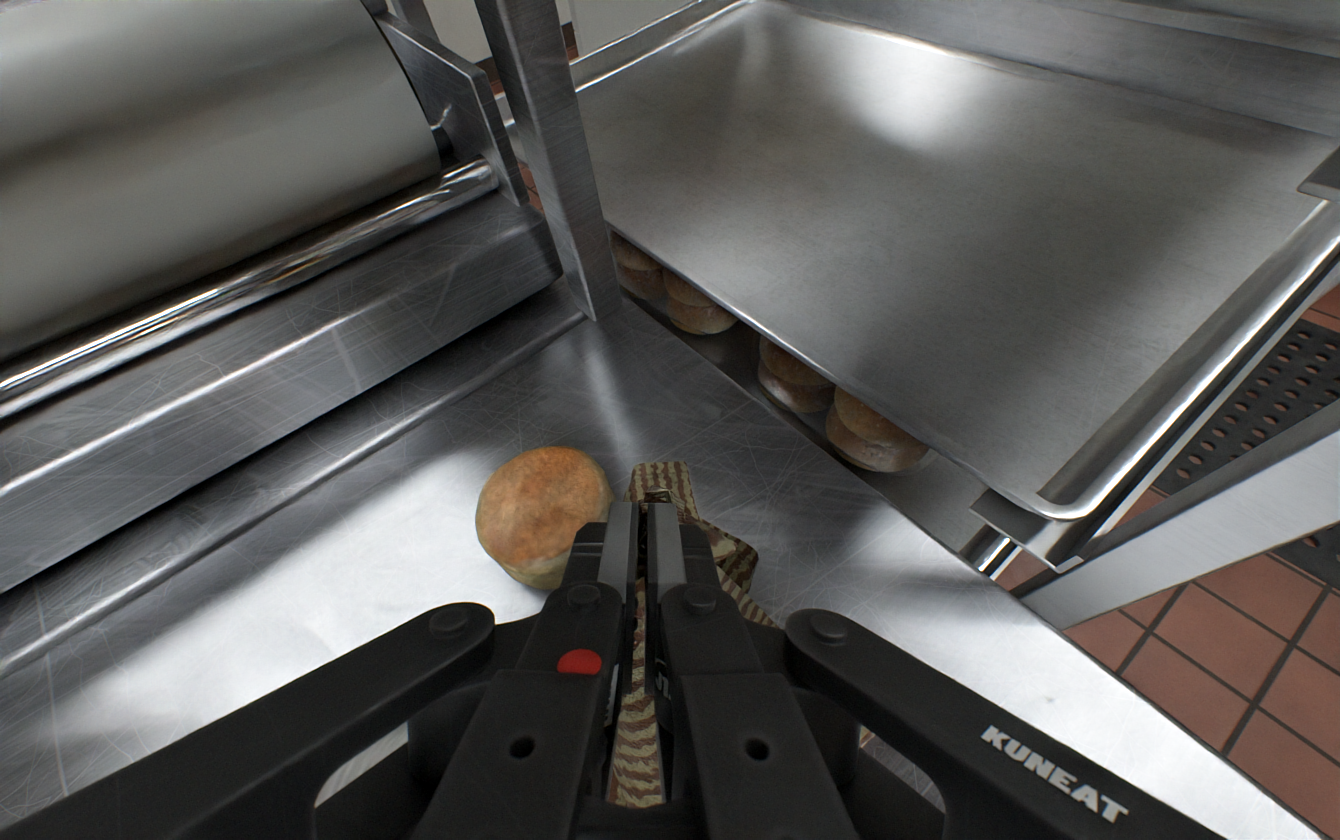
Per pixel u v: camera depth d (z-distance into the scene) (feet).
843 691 0.225
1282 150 1.437
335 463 1.197
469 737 0.170
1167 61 0.499
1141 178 1.438
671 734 0.269
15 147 0.789
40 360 0.973
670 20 2.218
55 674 0.995
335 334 1.107
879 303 1.290
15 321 0.885
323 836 0.222
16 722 0.956
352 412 1.275
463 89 1.098
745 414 1.155
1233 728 3.147
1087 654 0.844
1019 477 1.001
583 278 1.243
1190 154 1.469
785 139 1.748
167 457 1.057
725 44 2.180
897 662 0.235
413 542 1.062
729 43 2.181
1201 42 0.474
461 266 1.192
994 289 1.275
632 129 1.890
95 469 0.995
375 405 1.280
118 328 1.007
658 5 3.038
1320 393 4.213
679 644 0.238
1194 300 1.195
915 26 0.636
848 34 2.102
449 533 1.064
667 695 0.264
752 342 2.121
